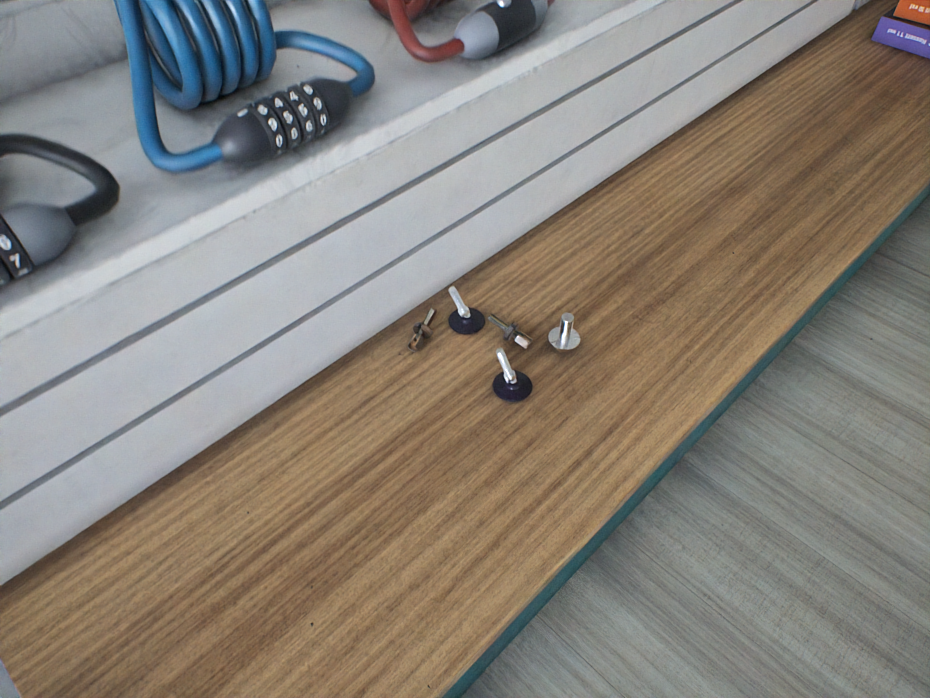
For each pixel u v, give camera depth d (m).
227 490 0.772
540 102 0.915
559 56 0.519
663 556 1.040
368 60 0.513
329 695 0.633
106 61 0.502
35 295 0.327
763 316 0.955
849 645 0.957
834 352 1.313
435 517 0.751
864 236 1.070
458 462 0.797
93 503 0.729
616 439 0.819
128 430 0.710
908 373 1.280
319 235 0.762
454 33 0.495
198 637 0.667
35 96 0.475
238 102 0.472
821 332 1.347
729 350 0.913
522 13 0.509
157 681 0.641
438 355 0.906
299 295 0.782
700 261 1.031
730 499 1.105
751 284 0.998
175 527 0.742
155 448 0.750
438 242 0.920
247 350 0.783
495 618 0.679
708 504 1.099
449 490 0.773
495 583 0.702
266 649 0.659
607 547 1.049
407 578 0.705
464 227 0.945
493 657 0.927
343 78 0.495
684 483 1.124
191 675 0.644
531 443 0.815
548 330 0.936
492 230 1.000
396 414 0.842
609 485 0.778
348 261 0.811
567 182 1.082
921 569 1.030
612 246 1.053
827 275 1.011
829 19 1.522
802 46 1.492
